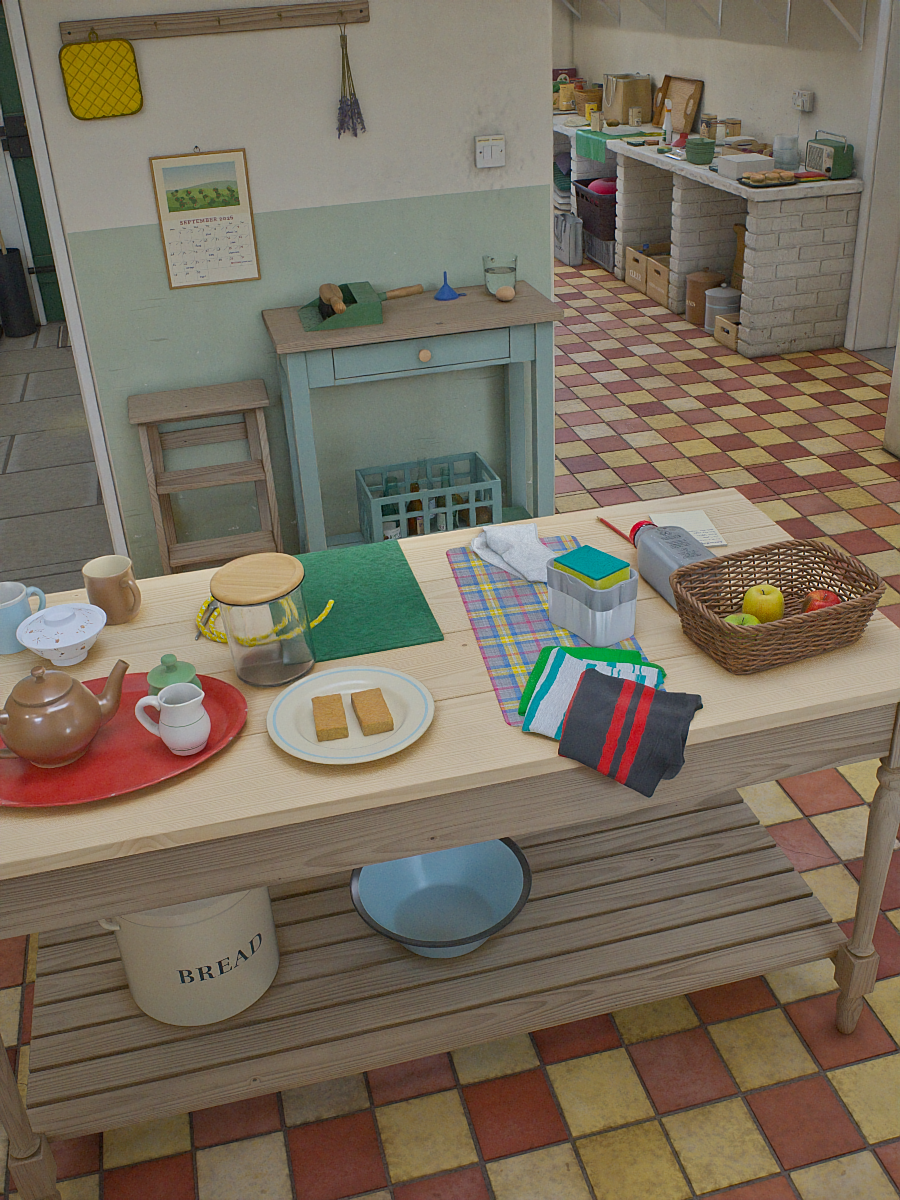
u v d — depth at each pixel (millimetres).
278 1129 1950
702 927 2075
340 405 3524
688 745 1625
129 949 1882
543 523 2176
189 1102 1804
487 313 3170
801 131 5556
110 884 1495
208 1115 1977
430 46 3106
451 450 3685
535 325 3191
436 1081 2017
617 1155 1871
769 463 4317
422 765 1546
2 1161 1913
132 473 3465
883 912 2313
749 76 5944
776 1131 1893
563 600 1805
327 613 1901
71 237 3112
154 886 1513
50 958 2087
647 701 1618
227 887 1544
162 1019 1938
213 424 3455
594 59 7934
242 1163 1892
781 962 1993
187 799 1507
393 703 1665
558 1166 1860
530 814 1613
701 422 4720
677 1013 2119
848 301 5392
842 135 5068
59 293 6552
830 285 5320
